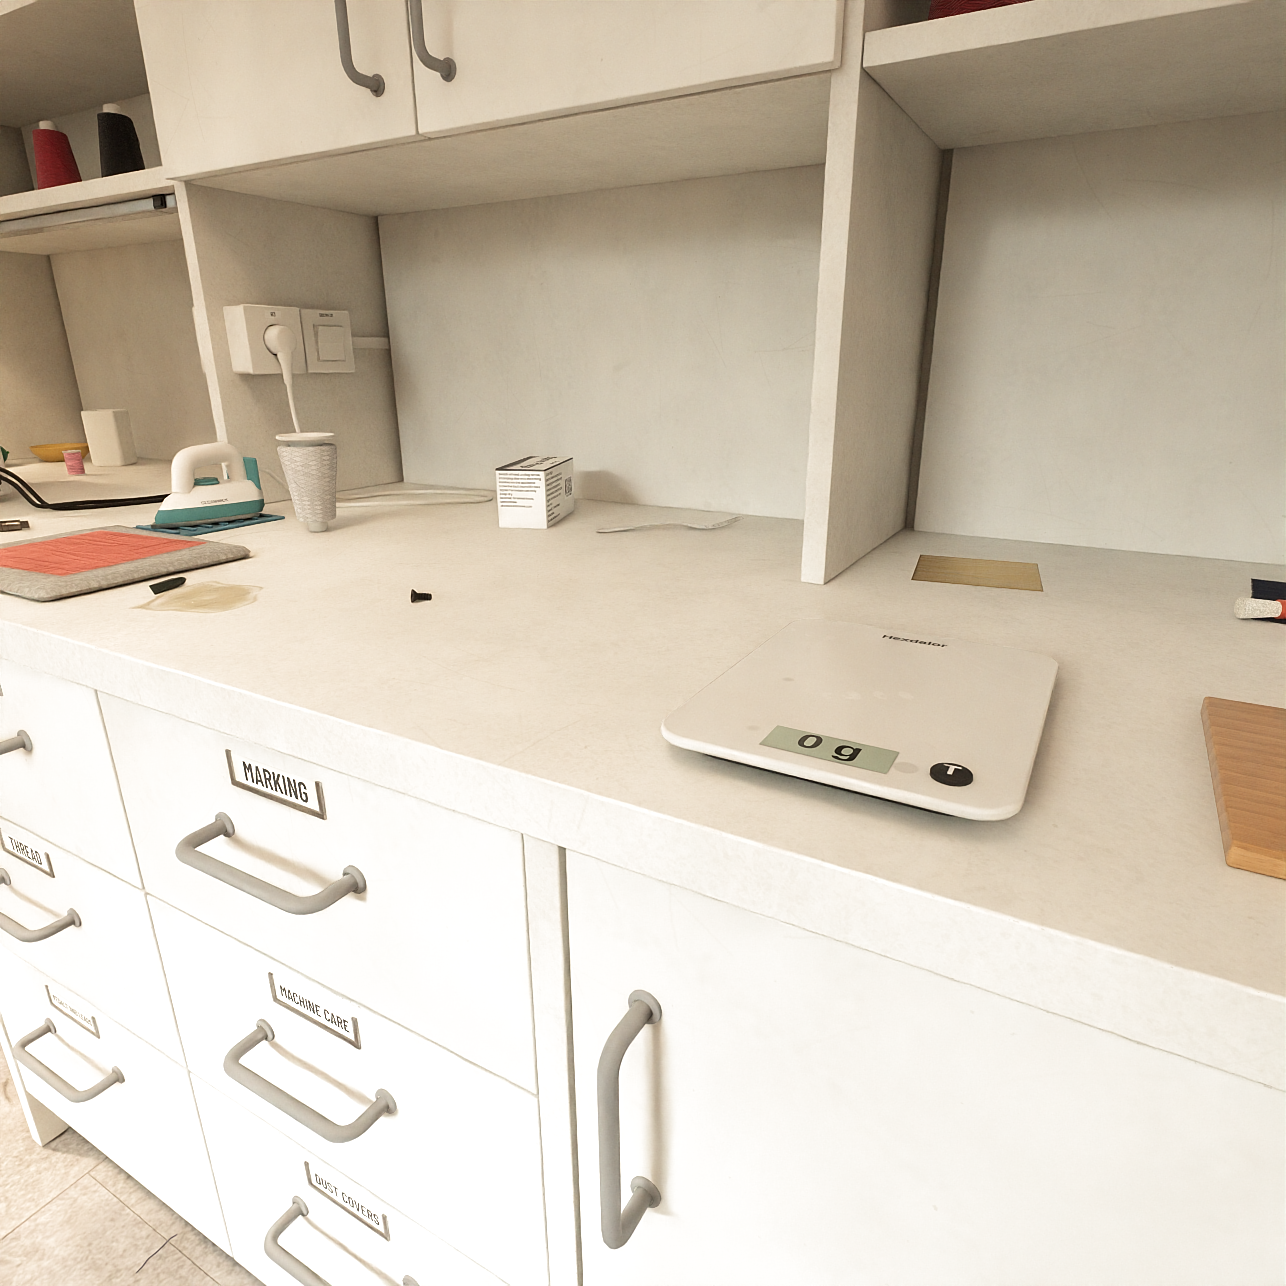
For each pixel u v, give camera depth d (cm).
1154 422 81.2
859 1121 36.3
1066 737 43.4
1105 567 78.7
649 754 41.6
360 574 76.7
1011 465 88.6
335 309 119.1
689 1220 44.1
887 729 40.2
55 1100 94.1
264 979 60.3
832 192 63.1
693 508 109.2
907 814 36.1
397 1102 55.8
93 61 122.7
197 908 62.4
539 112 71.0
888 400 81.7
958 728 40.3
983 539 91.1
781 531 95.5
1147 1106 29.5
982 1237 34.8
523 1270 54.0
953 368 88.7
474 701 48.1
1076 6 52.9
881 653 50.6
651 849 37.0
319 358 114.4
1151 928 28.9
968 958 30.7
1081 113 71.1
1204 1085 28.3
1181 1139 29.2
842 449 71.0
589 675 52.1
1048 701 43.6
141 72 127.5
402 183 98.8
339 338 116.4
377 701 48.2
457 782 42.3
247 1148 70.8
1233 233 74.1
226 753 53.4
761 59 61.1
